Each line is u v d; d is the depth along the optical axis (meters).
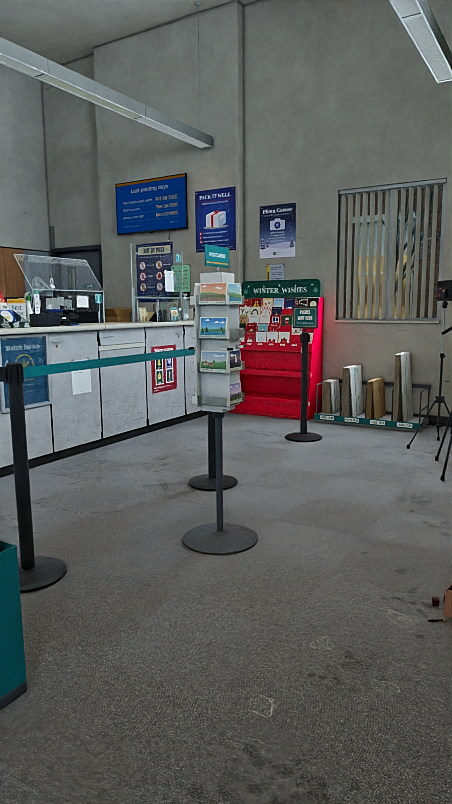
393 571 2.617
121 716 1.697
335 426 5.814
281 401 6.288
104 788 1.441
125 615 2.260
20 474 2.498
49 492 3.790
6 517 3.338
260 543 2.942
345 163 5.931
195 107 6.592
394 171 5.690
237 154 6.402
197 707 1.734
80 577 2.584
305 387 5.206
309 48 5.951
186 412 6.050
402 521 3.226
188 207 6.835
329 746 1.574
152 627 2.173
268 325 6.440
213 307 2.745
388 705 1.734
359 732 1.625
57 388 4.484
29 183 7.912
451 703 1.740
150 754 1.551
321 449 4.879
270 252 6.514
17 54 4.210
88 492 3.784
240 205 6.529
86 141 7.682
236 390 2.878
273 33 6.128
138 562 2.733
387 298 5.971
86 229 7.906
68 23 6.611
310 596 2.397
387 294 5.965
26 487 2.520
